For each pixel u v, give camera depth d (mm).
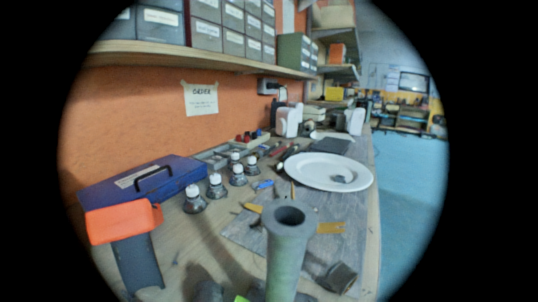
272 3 876
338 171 464
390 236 1270
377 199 358
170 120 545
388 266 1022
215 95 687
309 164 510
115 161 426
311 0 1092
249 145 660
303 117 1261
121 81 397
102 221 155
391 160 2735
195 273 213
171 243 259
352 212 317
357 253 232
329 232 261
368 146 695
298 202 112
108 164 411
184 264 225
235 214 325
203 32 388
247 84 853
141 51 280
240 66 575
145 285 182
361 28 4439
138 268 184
